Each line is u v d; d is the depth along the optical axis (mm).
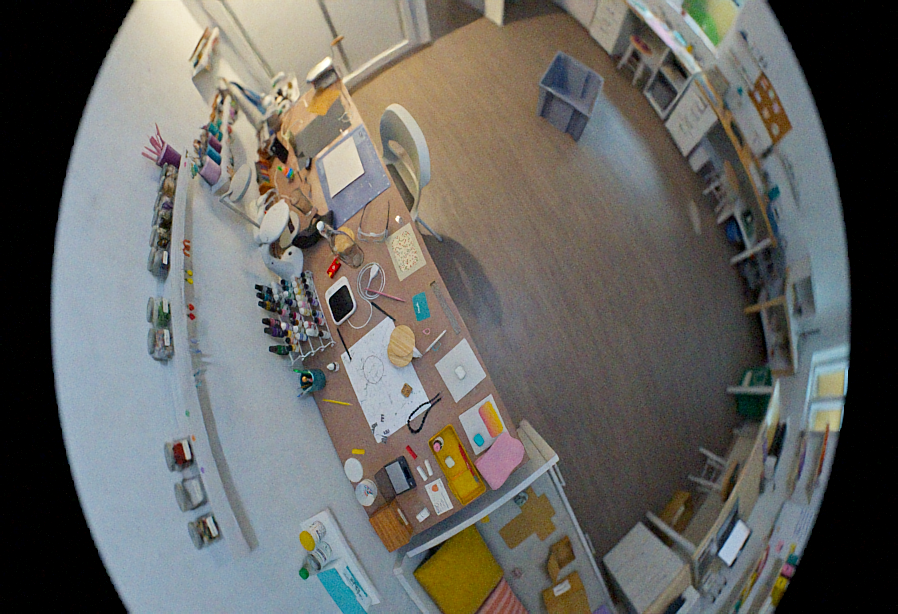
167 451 241
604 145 1840
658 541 1070
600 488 1511
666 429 1496
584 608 875
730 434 1345
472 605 902
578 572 1058
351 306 1042
